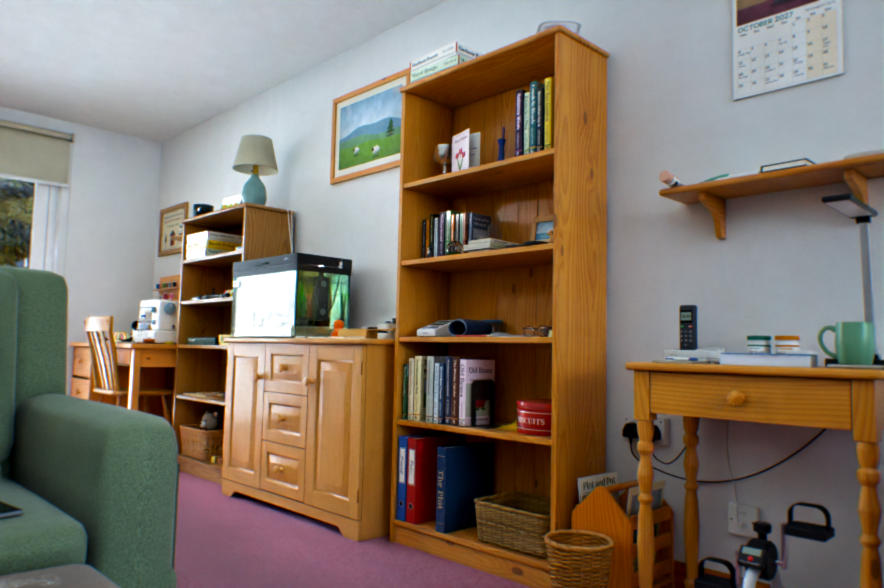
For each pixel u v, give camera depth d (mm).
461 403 2448
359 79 3517
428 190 2757
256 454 3192
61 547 1183
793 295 1938
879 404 1487
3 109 4615
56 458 1431
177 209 5015
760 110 2042
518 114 2350
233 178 4438
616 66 2414
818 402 1550
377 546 2566
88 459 1294
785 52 1995
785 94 1993
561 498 2120
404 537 2591
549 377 2485
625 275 2328
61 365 1830
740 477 2006
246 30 3417
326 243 3624
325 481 2790
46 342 1809
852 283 1833
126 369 4685
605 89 2397
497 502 2456
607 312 2368
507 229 2681
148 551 1299
